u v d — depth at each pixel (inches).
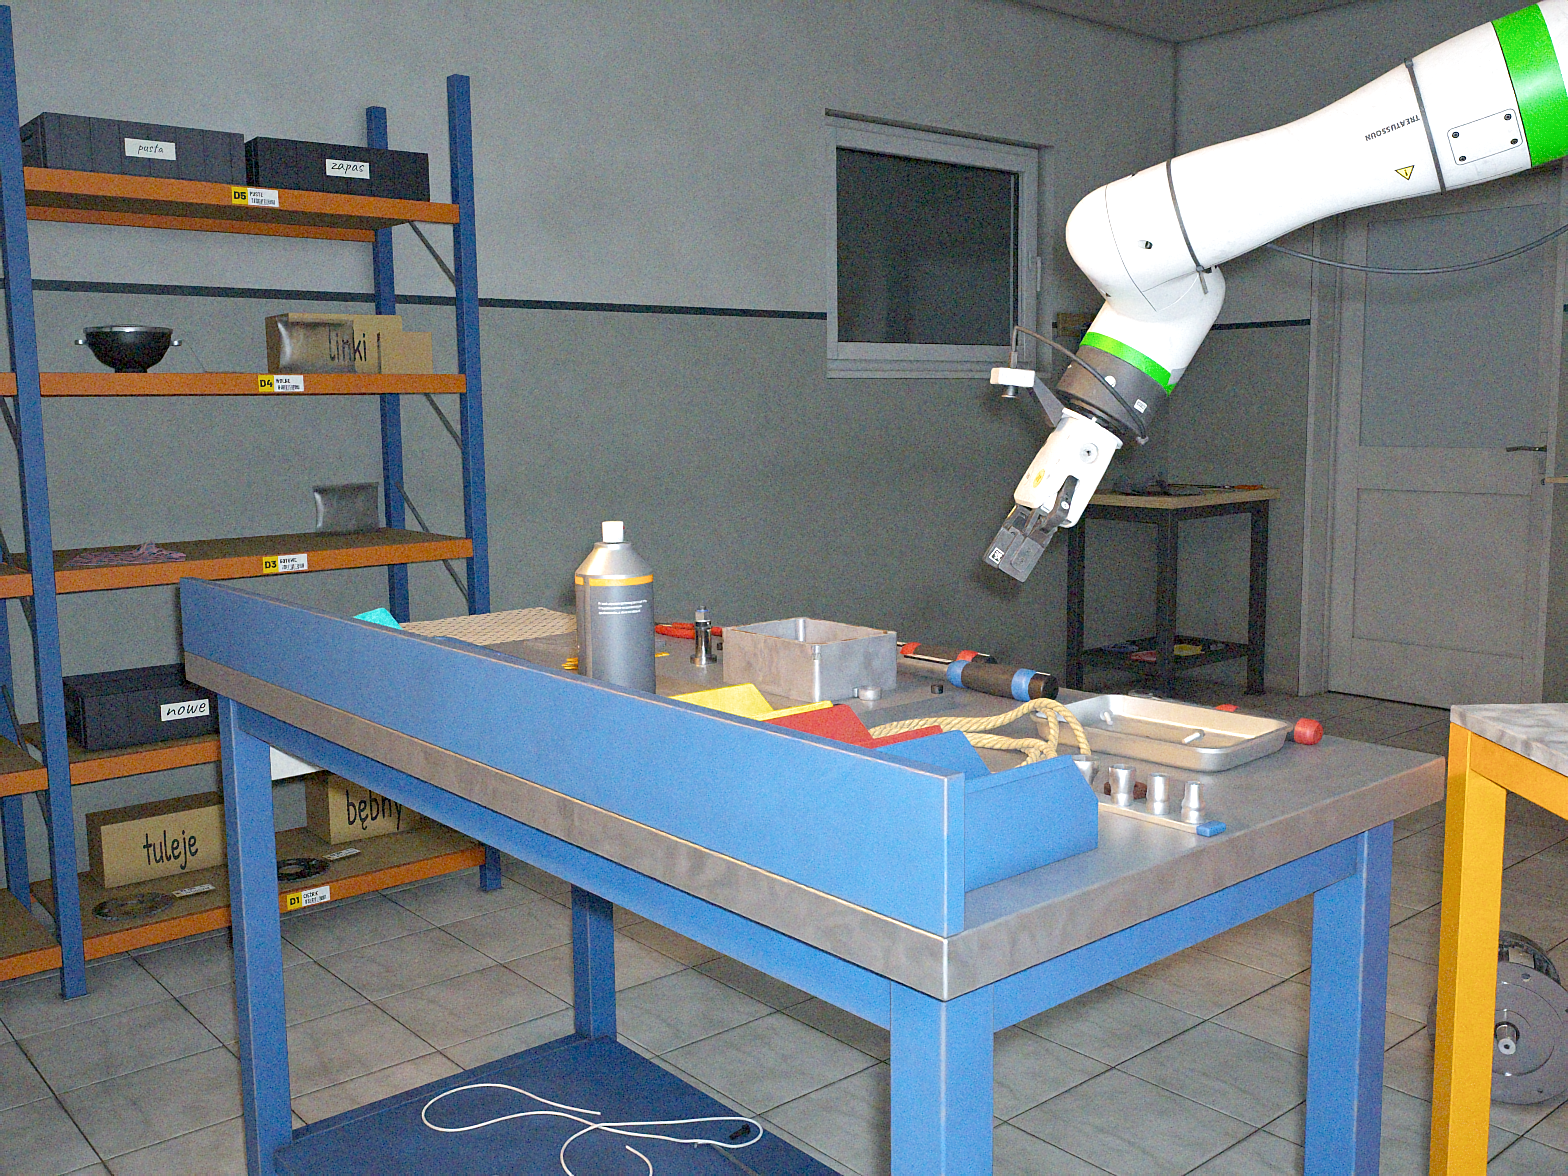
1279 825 43.10
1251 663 230.92
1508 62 44.20
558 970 121.95
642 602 47.37
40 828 133.28
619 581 46.83
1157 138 234.70
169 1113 98.00
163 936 121.56
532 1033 109.78
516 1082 85.18
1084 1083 100.65
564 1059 88.10
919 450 204.84
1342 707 220.91
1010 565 55.87
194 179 120.22
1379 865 50.04
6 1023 112.76
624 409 171.45
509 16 157.17
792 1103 98.30
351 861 137.03
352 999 116.50
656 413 174.53
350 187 129.00
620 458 171.69
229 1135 94.93
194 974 122.07
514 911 136.32
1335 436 227.19
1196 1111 96.50
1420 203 213.93
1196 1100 98.01
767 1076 102.29
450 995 117.05
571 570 168.58
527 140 159.92
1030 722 56.15
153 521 137.45
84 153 114.57
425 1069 104.03
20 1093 101.14
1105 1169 89.41
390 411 149.55
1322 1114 51.56
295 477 146.10
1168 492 221.17
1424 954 123.06
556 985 118.80
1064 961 39.19
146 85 133.66
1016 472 219.03
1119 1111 96.63
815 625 63.36
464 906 137.85
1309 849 44.40
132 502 136.06
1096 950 40.11
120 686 131.01
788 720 44.27
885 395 199.50
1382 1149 91.34
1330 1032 51.02
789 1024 110.79
